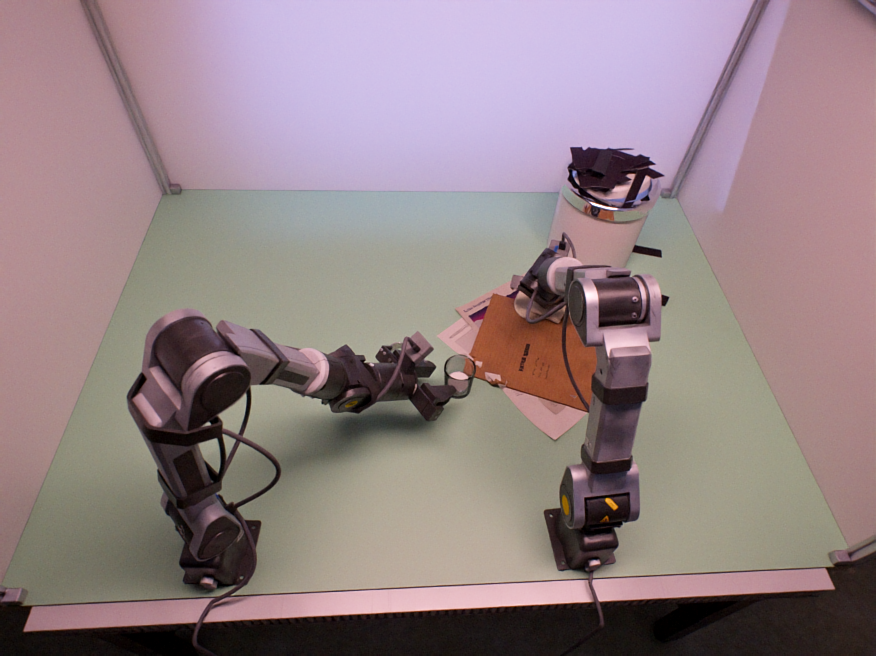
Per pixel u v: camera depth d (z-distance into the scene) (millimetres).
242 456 901
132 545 806
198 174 1278
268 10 1014
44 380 861
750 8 1061
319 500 863
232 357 523
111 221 1064
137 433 916
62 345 907
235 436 563
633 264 1234
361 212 1292
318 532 833
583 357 1058
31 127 837
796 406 975
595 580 815
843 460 872
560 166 1319
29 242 830
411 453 921
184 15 1012
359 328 1079
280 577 791
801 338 961
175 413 527
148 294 1102
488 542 837
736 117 1141
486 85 1151
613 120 1232
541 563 822
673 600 829
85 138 979
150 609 759
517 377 1022
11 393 788
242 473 883
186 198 1289
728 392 1033
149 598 764
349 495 871
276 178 1299
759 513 890
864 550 810
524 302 1133
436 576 803
